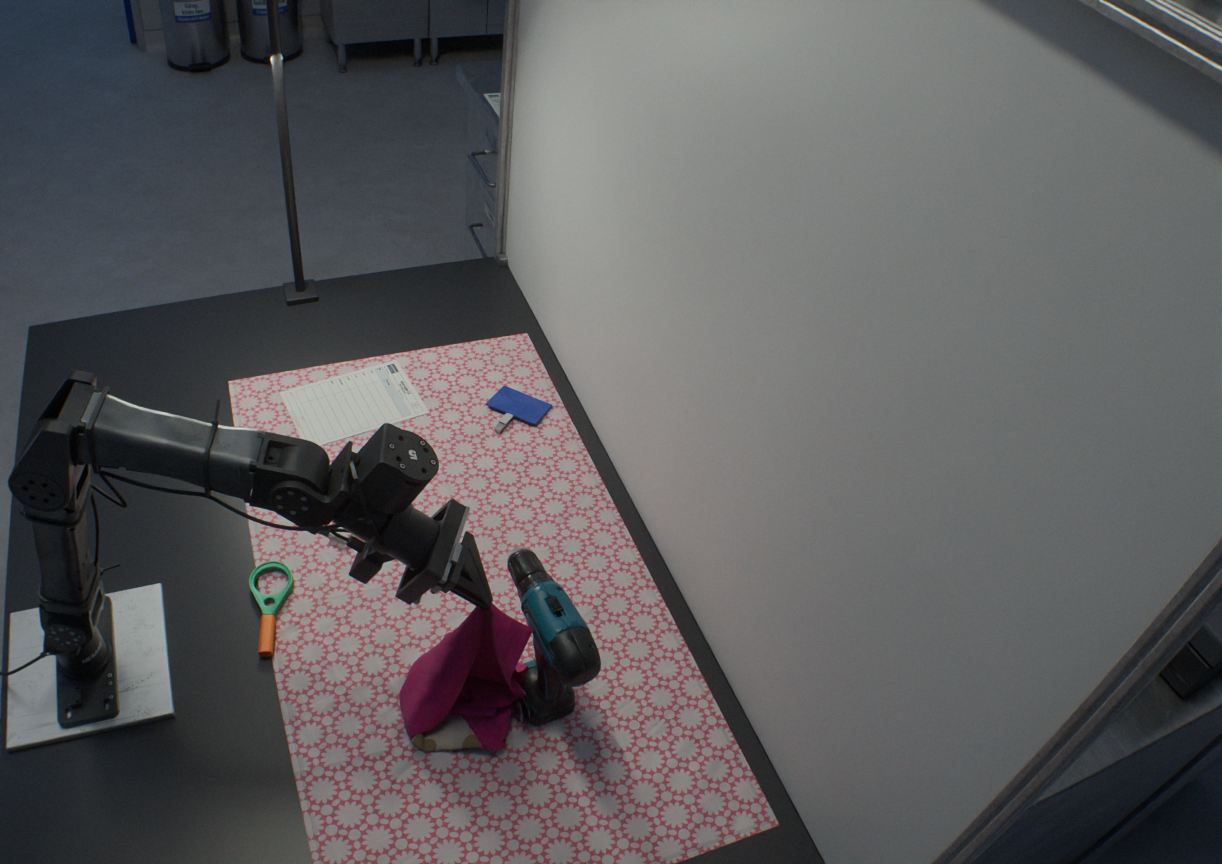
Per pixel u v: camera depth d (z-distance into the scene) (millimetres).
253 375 1549
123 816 992
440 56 4419
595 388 1511
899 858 909
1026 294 633
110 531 1279
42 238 3015
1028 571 679
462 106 4032
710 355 1112
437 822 1047
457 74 2206
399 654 1203
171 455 845
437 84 4177
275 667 1163
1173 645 544
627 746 1148
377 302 1729
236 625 1200
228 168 3459
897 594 845
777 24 847
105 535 1272
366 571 997
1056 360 618
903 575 831
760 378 1011
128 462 846
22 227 3051
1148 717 1075
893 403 802
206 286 2915
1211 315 497
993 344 674
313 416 1493
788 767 1111
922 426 770
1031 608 682
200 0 3859
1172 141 497
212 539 1295
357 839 1018
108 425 825
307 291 1711
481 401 1567
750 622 1141
